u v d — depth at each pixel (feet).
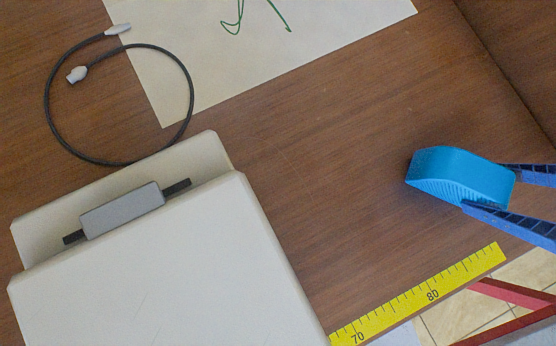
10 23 1.341
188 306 0.679
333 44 1.360
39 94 1.285
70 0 1.369
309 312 0.690
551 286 3.709
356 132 1.289
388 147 1.280
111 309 0.674
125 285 0.684
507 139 1.300
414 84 1.335
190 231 0.709
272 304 0.684
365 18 1.388
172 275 0.690
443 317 3.614
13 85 1.289
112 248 0.697
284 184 1.241
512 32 1.272
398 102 1.318
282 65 1.335
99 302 0.676
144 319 0.672
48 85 1.277
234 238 0.708
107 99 1.288
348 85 1.327
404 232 1.217
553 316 1.484
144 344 0.663
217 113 1.289
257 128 1.281
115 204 0.728
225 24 1.365
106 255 0.694
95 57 1.322
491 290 1.901
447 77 1.345
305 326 0.677
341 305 1.161
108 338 0.663
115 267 0.690
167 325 0.671
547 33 1.172
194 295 0.683
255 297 0.686
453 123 1.307
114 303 0.676
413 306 1.166
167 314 0.675
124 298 0.679
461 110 1.319
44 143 1.247
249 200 0.725
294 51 1.349
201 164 0.837
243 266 0.697
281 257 0.709
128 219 0.723
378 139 1.286
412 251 1.205
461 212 1.238
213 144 0.848
